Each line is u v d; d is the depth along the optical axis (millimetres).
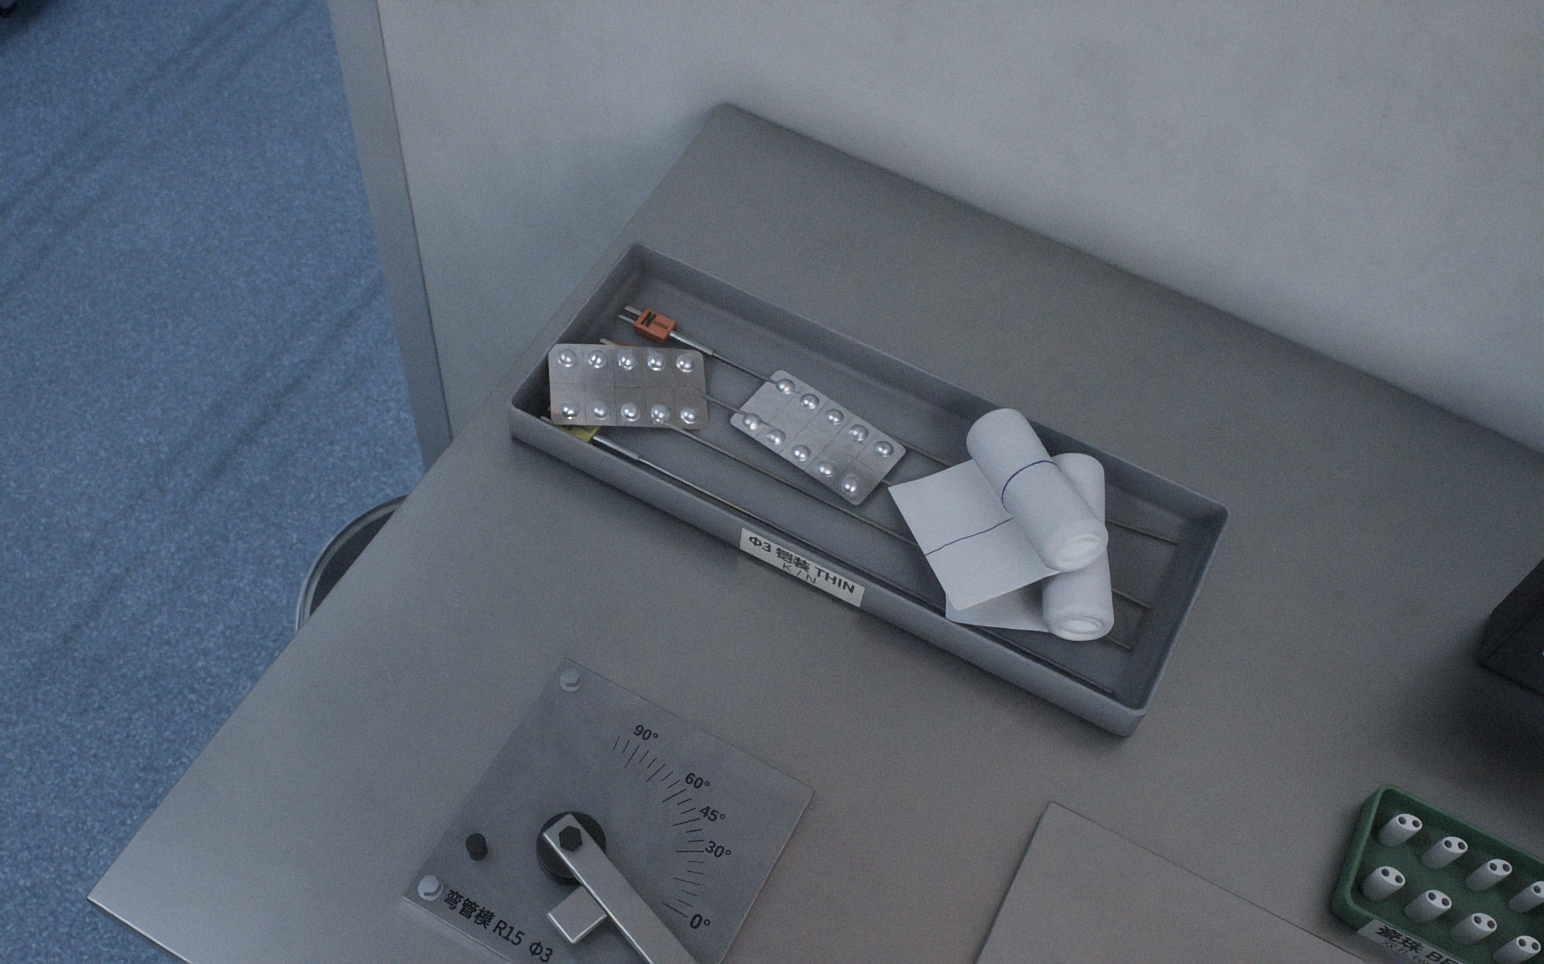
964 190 961
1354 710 785
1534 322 816
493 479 837
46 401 1889
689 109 1031
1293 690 789
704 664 782
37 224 2046
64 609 1734
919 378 859
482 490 833
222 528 1801
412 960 694
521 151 1161
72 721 1661
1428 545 842
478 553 811
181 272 2010
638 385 856
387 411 1904
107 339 1945
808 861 728
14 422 1870
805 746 760
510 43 1072
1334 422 885
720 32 963
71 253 2020
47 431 1865
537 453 848
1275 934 706
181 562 1774
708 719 765
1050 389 888
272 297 1994
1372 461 871
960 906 719
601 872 693
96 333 1949
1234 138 830
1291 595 820
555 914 681
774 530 824
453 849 712
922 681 782
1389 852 740
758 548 805
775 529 820
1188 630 806
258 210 2075
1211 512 822
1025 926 703
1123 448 868
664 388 860
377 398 1914
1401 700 789
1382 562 834
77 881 1566
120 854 714
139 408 1889
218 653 1713
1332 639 807
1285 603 817
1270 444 874
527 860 711
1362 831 731
